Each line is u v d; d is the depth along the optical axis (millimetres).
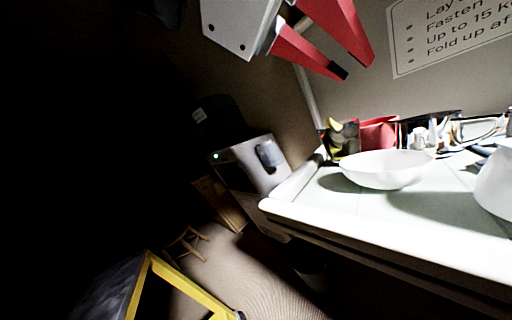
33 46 917
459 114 177
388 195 174
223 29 131
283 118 619
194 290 442
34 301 1176
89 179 5599
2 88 1128
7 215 135
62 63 1097
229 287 729
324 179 270
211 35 142
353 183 224
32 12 760
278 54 151
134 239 1682
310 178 313
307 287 612
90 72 1269
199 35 617
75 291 302
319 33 375
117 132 3008
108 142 2138
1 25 768
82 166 5257
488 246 80
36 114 1569
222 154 571
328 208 188
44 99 1394
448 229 115
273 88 560
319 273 479
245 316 588
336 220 136
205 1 112
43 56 998
